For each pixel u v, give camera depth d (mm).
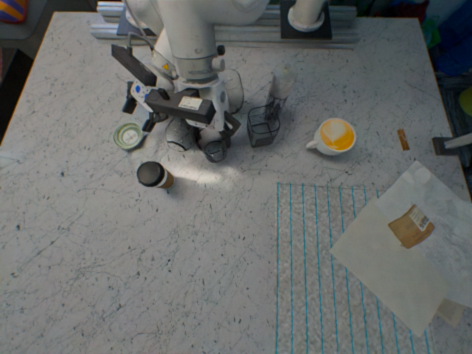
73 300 402
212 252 425
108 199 459
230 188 464
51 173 478
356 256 415
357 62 562
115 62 570
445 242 423
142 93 425
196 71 251
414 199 450
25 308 399
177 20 205
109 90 544
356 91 535
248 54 574
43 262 423
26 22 651
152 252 426
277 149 490
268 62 565
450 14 1503
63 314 395
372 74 550
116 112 524
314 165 477
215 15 205
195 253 425
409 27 596
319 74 551
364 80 544
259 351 375
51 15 734
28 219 448
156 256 424
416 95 529
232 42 567
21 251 429
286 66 342
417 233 416
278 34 541
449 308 391
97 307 398
